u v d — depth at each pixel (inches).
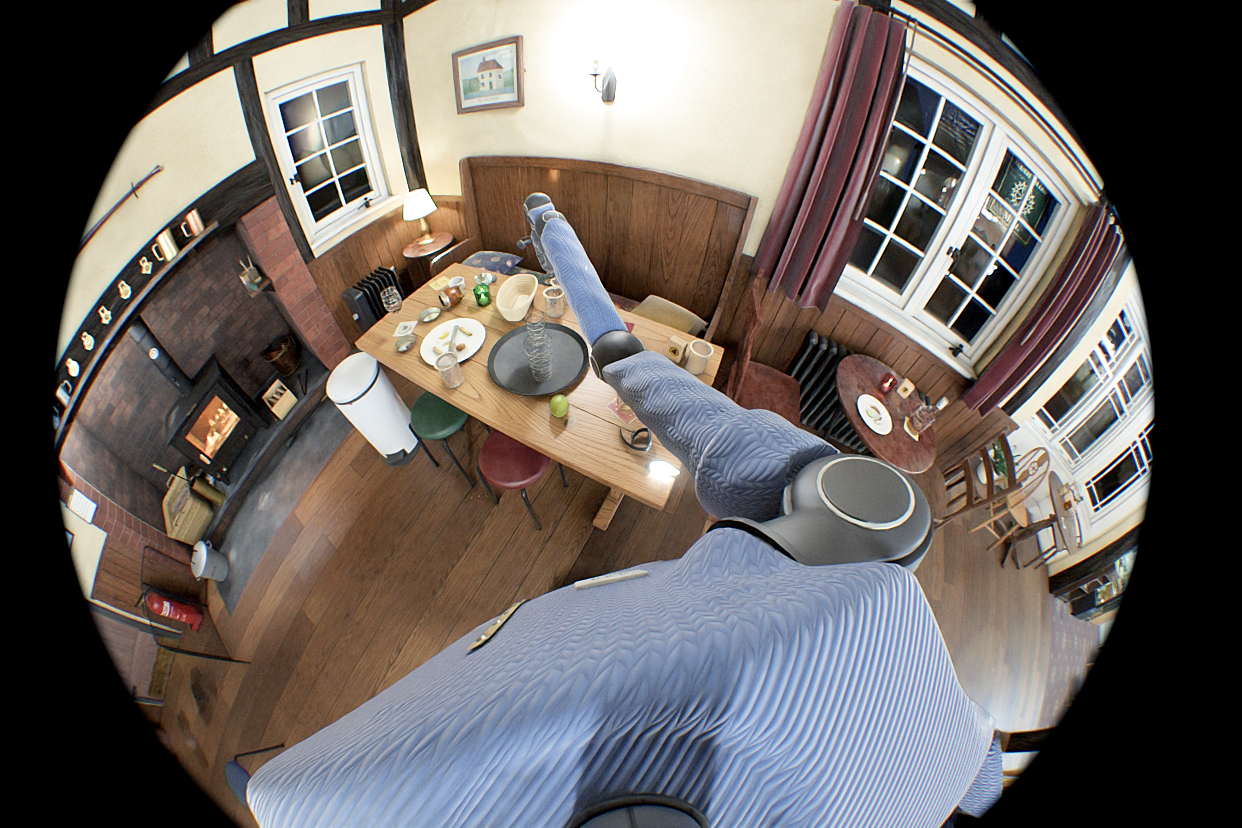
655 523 60.60
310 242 51.03
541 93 42.68
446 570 52.60
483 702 2.58
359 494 59.17
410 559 52.83
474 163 58.94
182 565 28.35
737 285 59.32
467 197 65.64
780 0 15.05
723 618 3.49
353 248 63.86
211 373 40.25
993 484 30.57
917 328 43.57
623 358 25.10
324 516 54.82
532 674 3.09
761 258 50.18
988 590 41.82
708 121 37.52
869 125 22.37
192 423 34.69
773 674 2.40
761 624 3.02
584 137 48.27
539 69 38.31
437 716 2.40
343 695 33.49
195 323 38.68
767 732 2.04
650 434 35.78
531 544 57.12
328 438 66.29
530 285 51.78
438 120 52.91
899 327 43.72
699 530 59.88
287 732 22.72
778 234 45.48
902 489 6.71
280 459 60.91
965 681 28.32
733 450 11.63
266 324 63.76
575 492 63.72
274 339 68.55
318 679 33.73
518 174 58.38
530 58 36.54
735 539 7.08
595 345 26.34
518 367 42.93
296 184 40.79
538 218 29.14
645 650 3.11
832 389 62.21
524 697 2.57
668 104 37.70
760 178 41.29
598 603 6.75
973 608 40.37
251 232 34.68
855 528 6.43
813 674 2.33
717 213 48.68
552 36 31.83
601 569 55.12
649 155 46.82
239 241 43.43
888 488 6.92
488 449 48.21
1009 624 31.89
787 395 57.47
